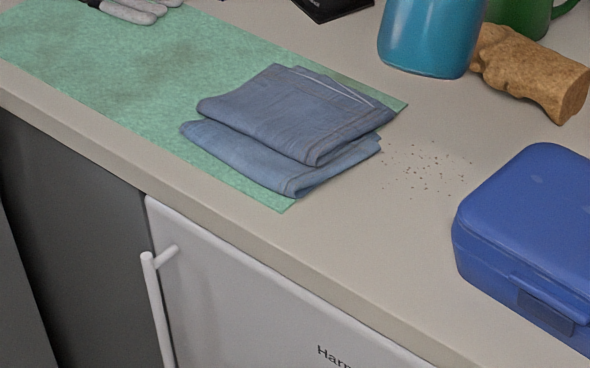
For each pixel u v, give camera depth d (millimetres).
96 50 1058
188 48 1056
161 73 1023
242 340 1004
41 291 1375
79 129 963
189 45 1060
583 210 753
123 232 1075
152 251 1058
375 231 846
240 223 859
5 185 1234
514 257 730
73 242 1188
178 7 1118
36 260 1316
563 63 936
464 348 750
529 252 725
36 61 1046
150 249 1055
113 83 1013
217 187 894
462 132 942
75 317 1344
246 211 870
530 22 1023
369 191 884
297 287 876
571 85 913
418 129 948
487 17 1042
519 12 1014
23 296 1251
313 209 869
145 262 946
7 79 1029
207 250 942
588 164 792
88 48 1062
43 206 1191
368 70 1022
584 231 736
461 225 759
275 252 843
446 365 768
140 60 1042
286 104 949
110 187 1032
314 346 910
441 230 845
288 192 858
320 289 828
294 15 1105
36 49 1063
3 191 1251
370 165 911
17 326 1267
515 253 730
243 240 868
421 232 844
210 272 964
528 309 741
